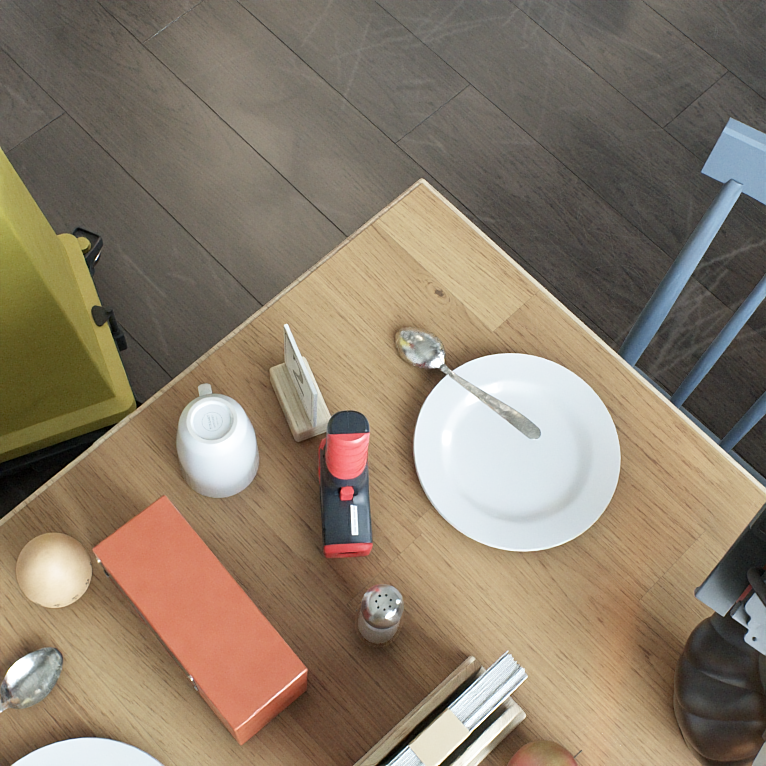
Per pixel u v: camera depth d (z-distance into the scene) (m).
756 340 2.004
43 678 0.993
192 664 0.915
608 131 2.149
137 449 1.079
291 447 1.090
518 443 1.099
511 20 2.232
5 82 2.104
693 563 1.073
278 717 0.997
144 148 2.070
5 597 1.020
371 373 1.124
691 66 2.219
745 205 2.107
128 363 1.912
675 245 2.066
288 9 2.208
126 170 2.051
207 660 0.917
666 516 1.088
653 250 2.059
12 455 1.707
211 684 0.910
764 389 1.970
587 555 1.069
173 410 1.096
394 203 1.199
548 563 1.064
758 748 0.868
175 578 0.940
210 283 1.977
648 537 1.079
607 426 1.100
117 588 1.022
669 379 1.965
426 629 1.033
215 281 1.980
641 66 2.211
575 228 2.066
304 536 1.058
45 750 0.957
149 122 2.092
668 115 2.172
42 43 2.141
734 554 0.682
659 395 1.136
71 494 1.059
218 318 1.954
